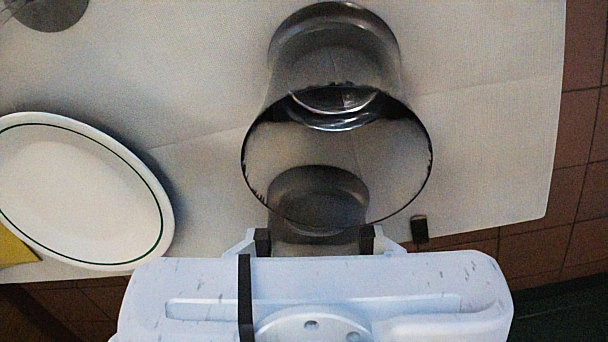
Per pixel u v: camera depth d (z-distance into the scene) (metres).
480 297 0.207
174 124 0.335
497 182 0.360
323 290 0.226
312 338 0.196
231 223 0.408
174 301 0.224
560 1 0.251
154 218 0.388
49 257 0.468
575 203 1.443
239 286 0.222
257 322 0.206
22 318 1.985
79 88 0.314
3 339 1.829
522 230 1.547
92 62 0.299
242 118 0.329
